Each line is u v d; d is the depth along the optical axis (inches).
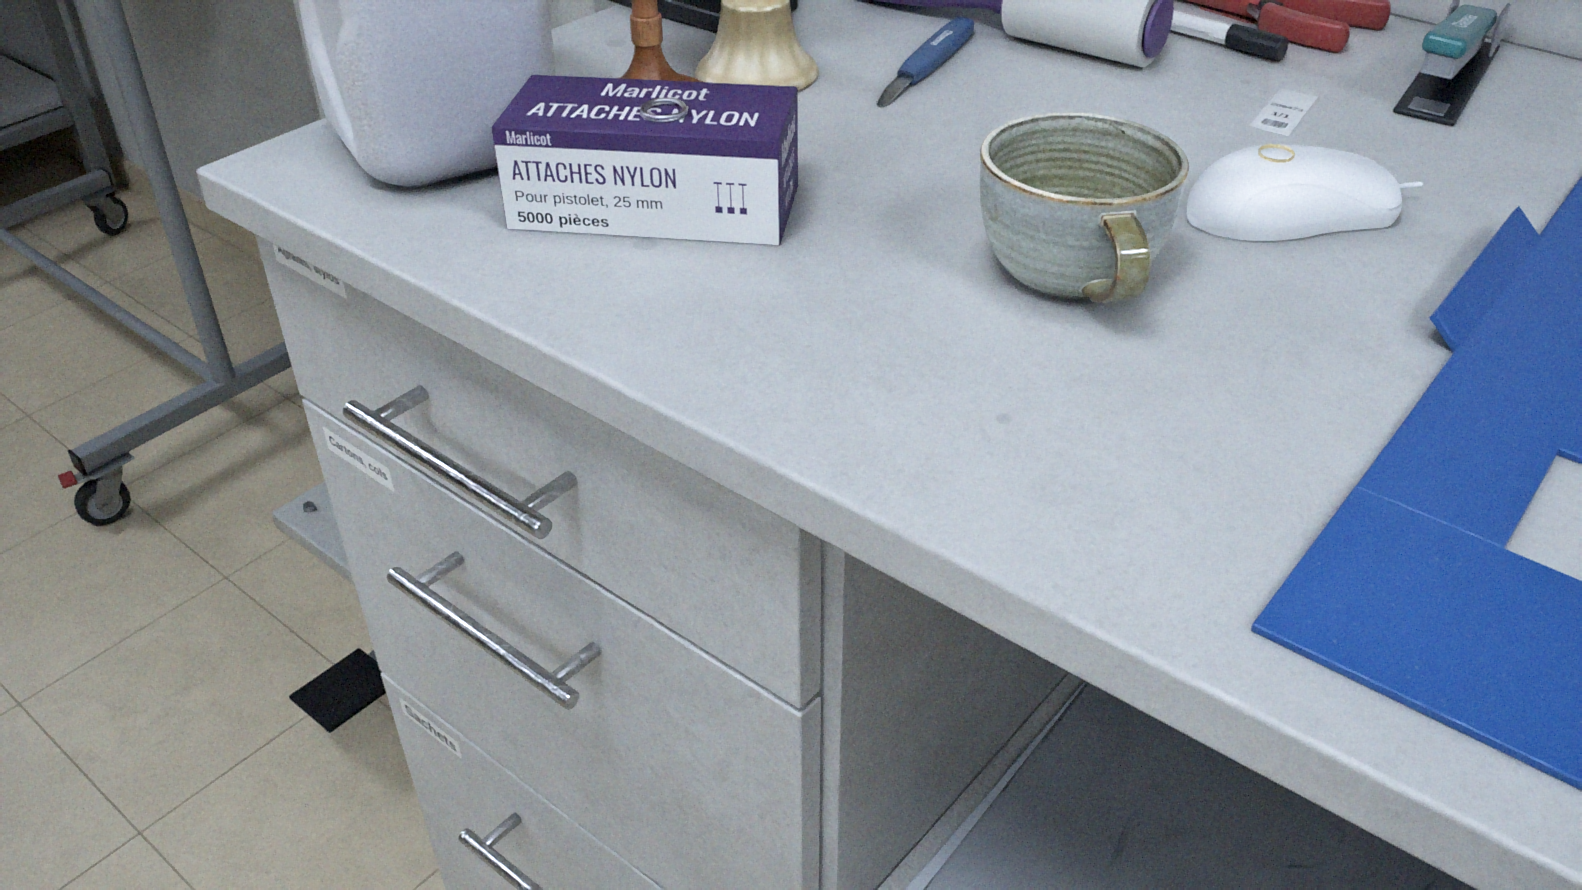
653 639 29.34
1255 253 27.14
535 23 28.49
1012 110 32.86
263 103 86.98
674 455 23.44
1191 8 38.66
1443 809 16.22
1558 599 18.84
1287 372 23.73
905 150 31.07
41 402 84.35
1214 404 22.97
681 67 35.24
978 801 35.45
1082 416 22.73
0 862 56.76
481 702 37.90
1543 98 33.51
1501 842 15.85
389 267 27.01
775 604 25.48
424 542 34.98
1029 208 24.10
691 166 26.66
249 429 81.82
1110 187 26.91
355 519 37.39
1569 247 27.01
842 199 29.13
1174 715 18.47
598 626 30.77
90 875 56.29
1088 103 33.18
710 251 27.35
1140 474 21.46
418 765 44.51
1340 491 21.07
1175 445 22.06
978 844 34.02
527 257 27.23
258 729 62.80
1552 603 18.78
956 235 27.80
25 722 63.11
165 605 69.52
